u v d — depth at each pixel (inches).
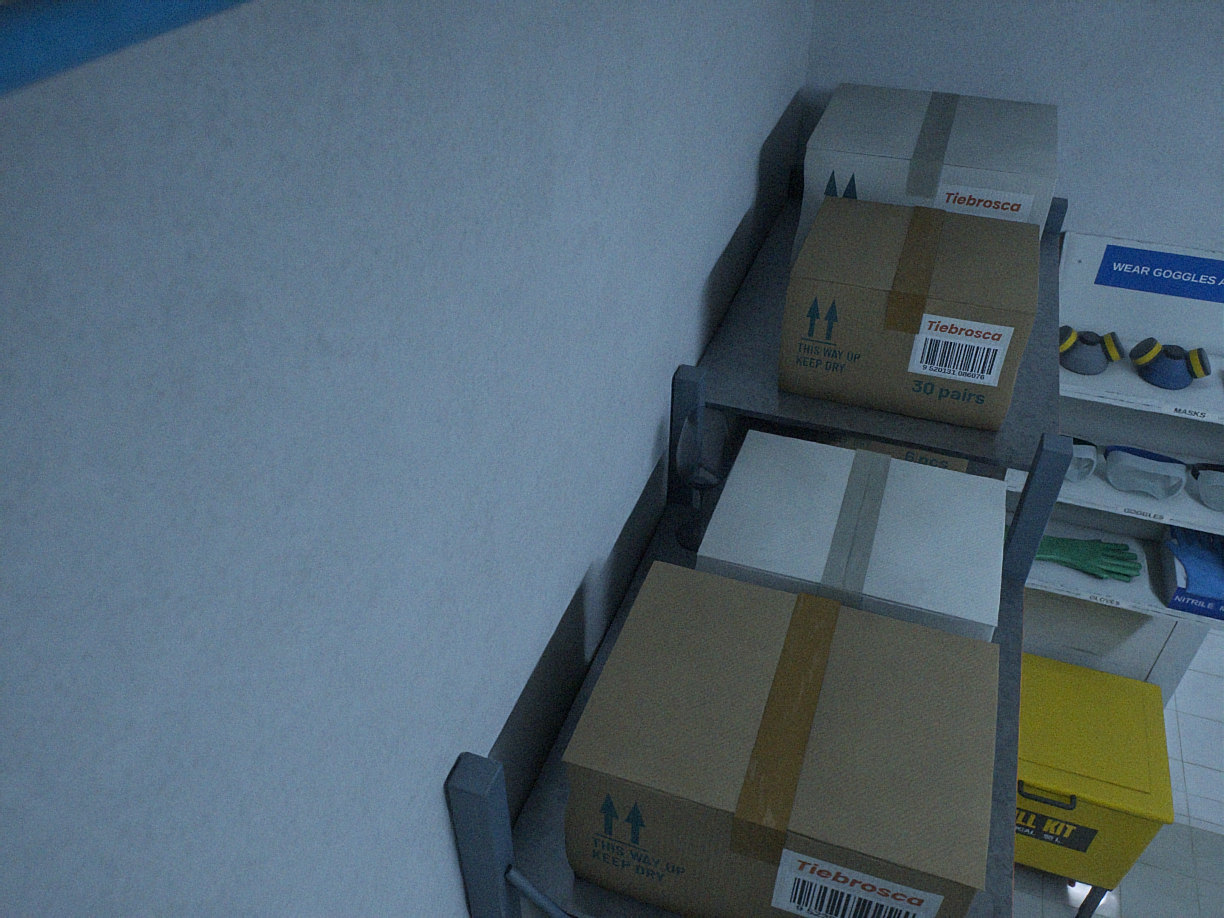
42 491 15.57
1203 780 118.49
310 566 23.62
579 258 37.05
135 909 20.02
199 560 19.62
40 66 11.14
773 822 34.58
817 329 55.27
